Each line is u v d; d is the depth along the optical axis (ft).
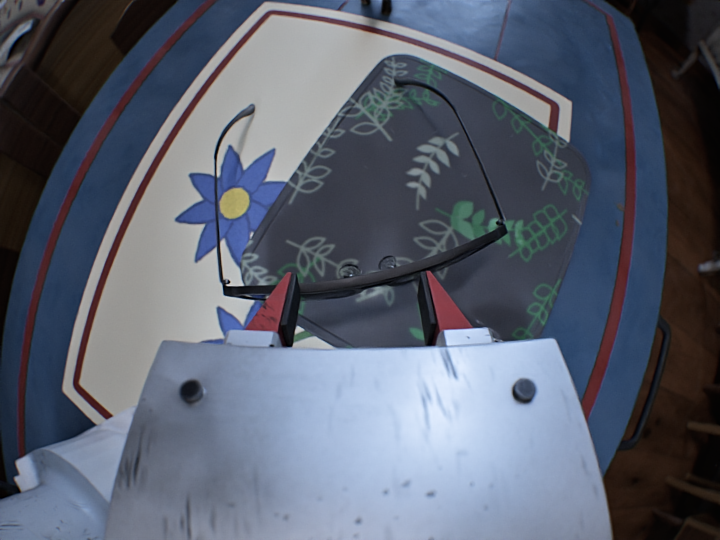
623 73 0.757
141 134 0.706
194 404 0.213
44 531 0.178
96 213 0.672
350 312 0.622
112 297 0.634
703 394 2.161
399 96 0.700
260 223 0.652
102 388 0.598
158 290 0.636
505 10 0.782
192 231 0.657
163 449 0.181
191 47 0.757
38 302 0.637
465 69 0.723
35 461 0.329
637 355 0.606
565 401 0.204
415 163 0.671
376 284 0.500
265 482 0.172
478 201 0.656
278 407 0.216
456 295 0.625
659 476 2.023
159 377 0.229
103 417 0.585
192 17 0.793
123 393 0.597
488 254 0.638
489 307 0.621
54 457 0.336
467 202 0.656
